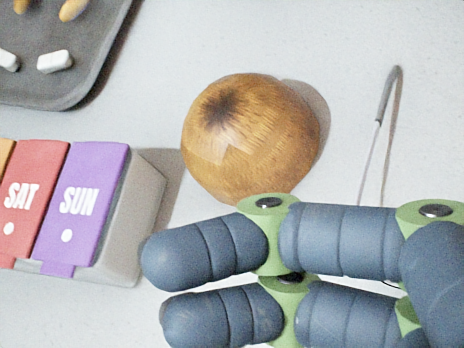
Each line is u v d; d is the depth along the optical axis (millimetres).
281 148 262
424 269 123
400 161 262
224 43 325
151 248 145
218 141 262
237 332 147
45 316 302
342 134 277
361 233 143
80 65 359
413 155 261
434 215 139
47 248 275
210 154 264
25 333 302
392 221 142
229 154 261
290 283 154
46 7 392
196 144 269
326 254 146
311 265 149
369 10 298
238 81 271
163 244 144
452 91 265
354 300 148
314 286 152
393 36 287
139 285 288
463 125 257
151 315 279
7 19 403
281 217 151
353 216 145
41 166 296
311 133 273
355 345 145
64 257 269
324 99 288
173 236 146
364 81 284
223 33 328
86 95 350
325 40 301
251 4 328
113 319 286
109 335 284
